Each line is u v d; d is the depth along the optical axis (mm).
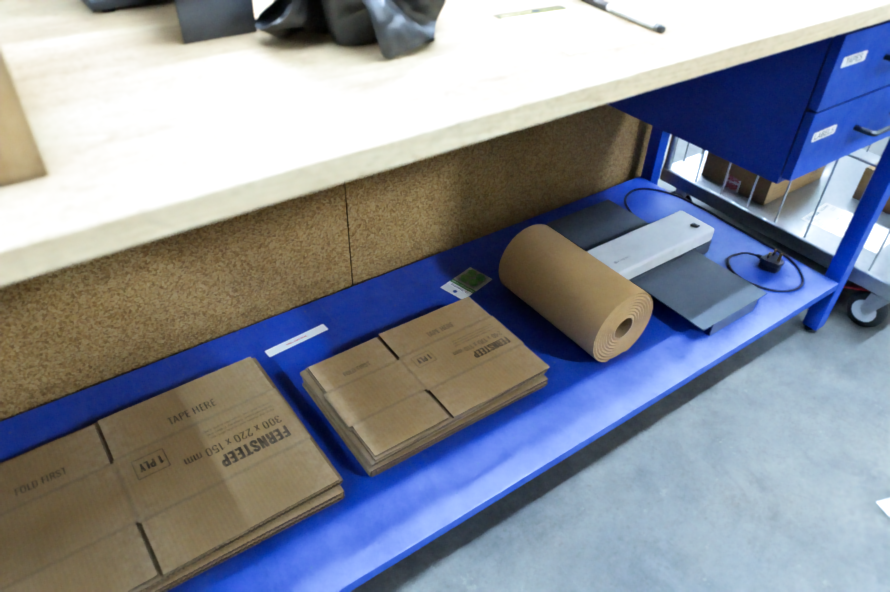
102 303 1267
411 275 1607
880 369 1635
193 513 1035
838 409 1530
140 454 1120
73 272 1202
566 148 1813
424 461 1183
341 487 1107
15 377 1244
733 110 1185
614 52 698
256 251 1408
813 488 1360
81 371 1318
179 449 1130
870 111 1187
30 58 649
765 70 1111
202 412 1194
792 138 1114
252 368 1282
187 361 1363
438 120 556
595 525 1284
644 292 1326
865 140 1243
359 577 1014
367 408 1199
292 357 1380
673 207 1881
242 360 1298
